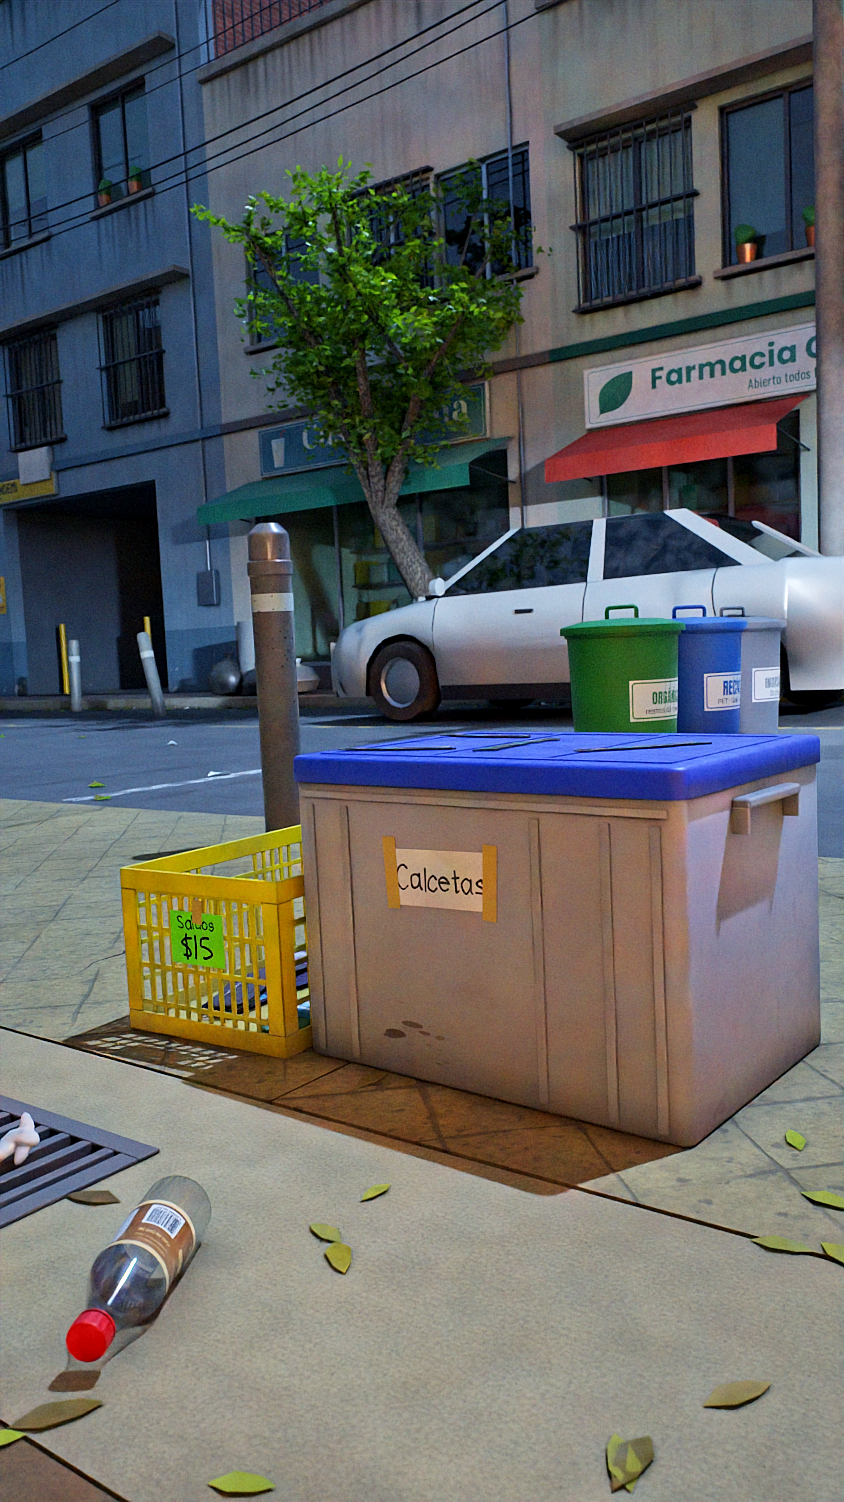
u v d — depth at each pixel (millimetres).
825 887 2405
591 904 1240
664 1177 1139
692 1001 1190
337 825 1469
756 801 1255
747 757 1276
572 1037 1272
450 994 1377
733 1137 1223
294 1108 1360
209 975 1587
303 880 1549
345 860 1462
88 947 2183
